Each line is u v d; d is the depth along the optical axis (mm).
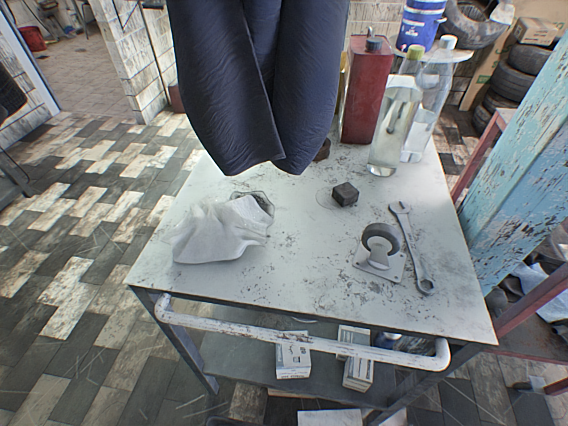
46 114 2858
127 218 1975
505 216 648
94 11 2159
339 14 355
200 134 457
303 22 344
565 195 585
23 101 628
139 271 611
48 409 1228
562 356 960
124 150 2523
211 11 342
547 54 2114
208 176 825
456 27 2191
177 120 2874
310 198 762
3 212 2016
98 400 1250
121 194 2139
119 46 2339
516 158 595
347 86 820
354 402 963
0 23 2383
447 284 589
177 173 2306
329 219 711
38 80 2741
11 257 1758
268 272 609
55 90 3342
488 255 745
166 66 3014
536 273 1123
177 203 750
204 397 1256
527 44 2233
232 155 469
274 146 448
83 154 2484
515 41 2549
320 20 344
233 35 361
